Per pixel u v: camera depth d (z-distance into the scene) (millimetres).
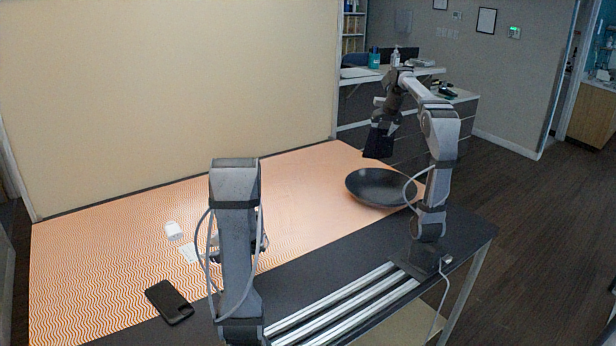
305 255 1016
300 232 1111
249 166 568
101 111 1114
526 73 3354
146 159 1289
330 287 904
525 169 3328
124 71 1105
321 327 780
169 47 1162
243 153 1543
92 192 1208
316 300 863
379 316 816
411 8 4361
